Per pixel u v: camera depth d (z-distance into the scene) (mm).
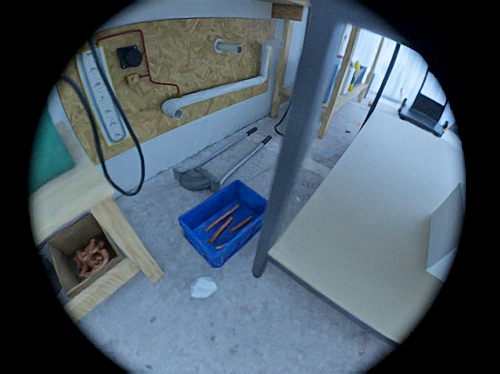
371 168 780
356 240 532
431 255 480
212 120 1103
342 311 424
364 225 571
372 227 567
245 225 807
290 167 295
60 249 580
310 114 229
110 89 397
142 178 581
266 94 1392
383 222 583
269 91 1401
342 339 534
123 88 633
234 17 835
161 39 639
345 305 408
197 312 574
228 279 655
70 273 543
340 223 572
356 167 776
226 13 791
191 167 1053
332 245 518
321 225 562
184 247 726
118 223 385
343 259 490
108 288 461
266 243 476
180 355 486
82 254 607
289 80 1542
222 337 530
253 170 1070
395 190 695
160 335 517
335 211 603
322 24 166
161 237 747
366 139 955
